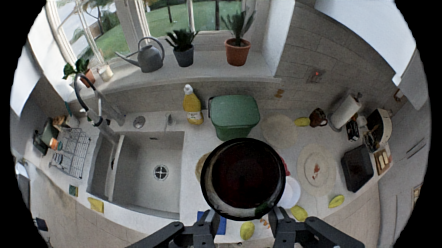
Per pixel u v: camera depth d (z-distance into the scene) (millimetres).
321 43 339
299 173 481
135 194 632
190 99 494
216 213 105
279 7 330
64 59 381
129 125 631
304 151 535
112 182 491
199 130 619
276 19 382
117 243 776
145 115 666
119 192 514
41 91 289
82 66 417
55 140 466
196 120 599
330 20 247
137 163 744
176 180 704
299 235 60
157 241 54
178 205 625
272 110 685
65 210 713
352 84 479
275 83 538
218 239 367
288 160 536
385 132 440
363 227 661
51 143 430
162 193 656
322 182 458
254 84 546
